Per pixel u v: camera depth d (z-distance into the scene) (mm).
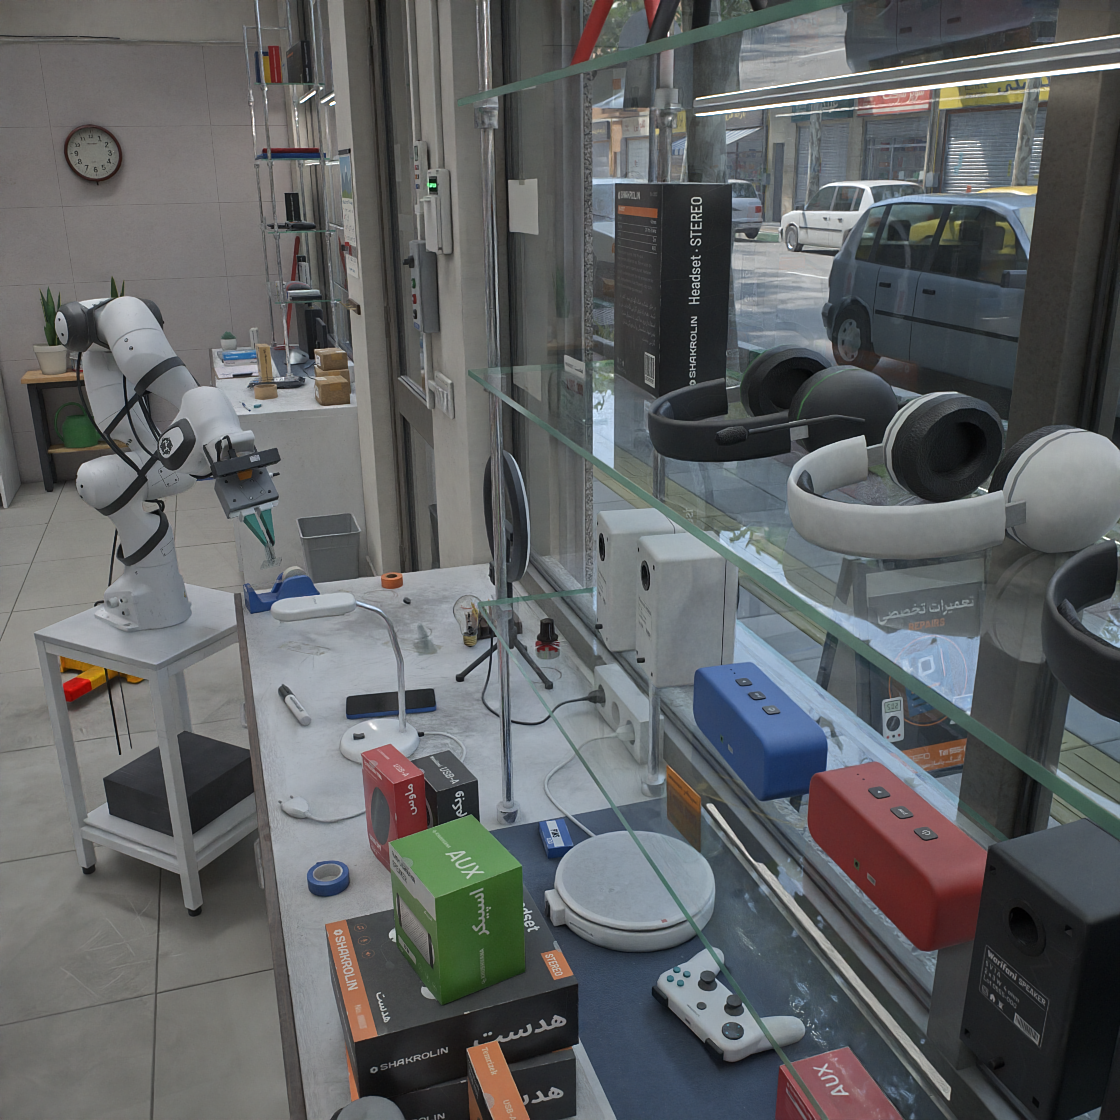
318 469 4316
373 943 1059
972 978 654
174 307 5924
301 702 1875
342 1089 1076
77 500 5645
